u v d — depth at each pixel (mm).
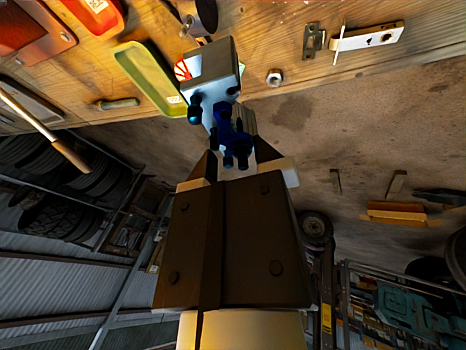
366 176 2180
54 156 2800
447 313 2557
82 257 3952
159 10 370
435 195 2153
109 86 599
